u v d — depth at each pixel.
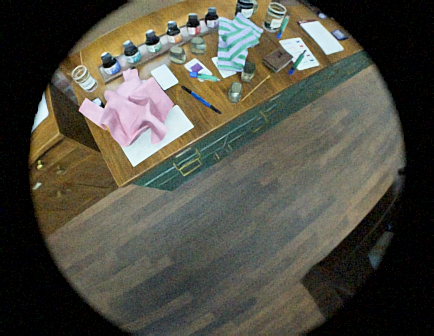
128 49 0.466
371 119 1.623
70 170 0.695
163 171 0.629
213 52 0.551
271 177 1.415
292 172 1.438
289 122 1.523
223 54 0.541
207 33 0.555
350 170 1.487
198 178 1.368
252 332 1.170
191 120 0.499
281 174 1.427
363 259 1.120
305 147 1.490
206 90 0.521
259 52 0.566
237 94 0.479
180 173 0.840
